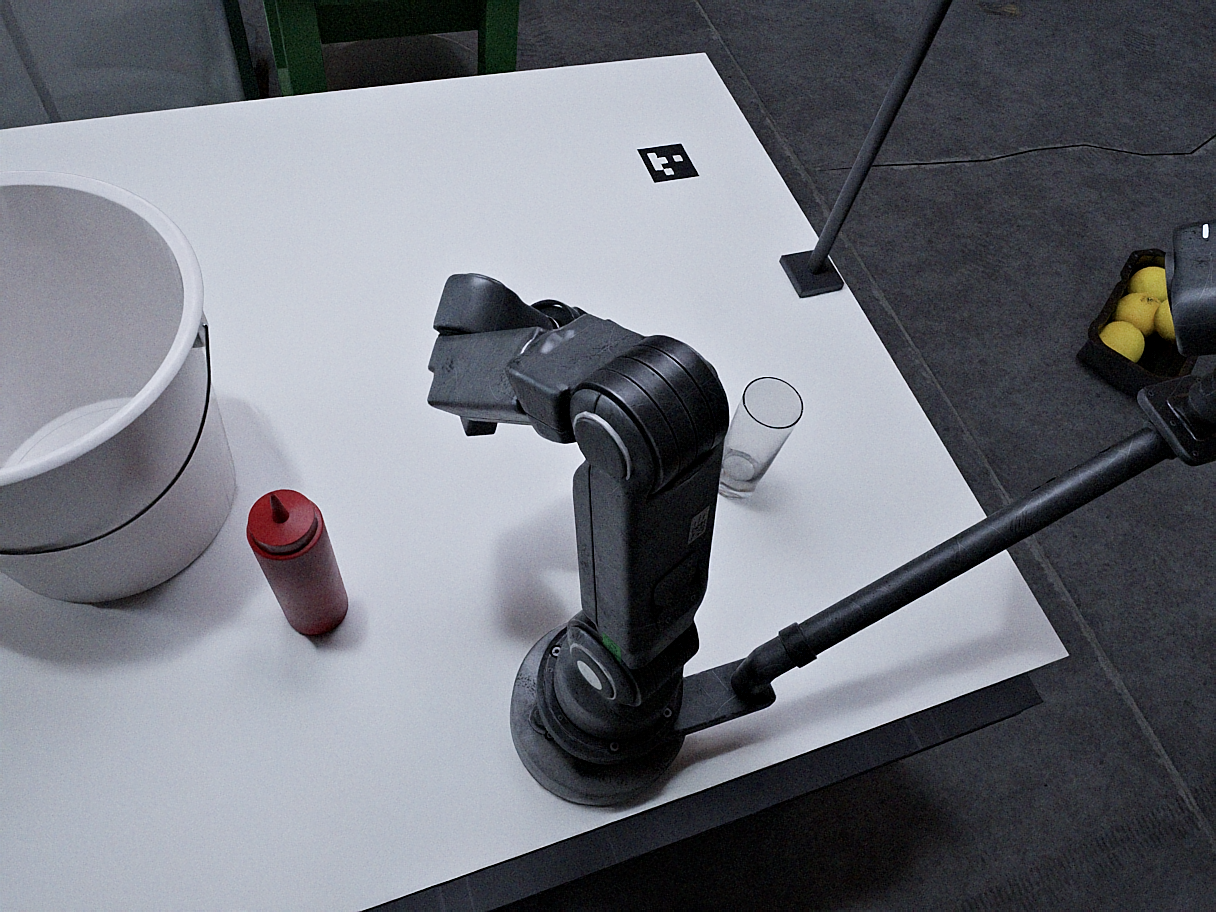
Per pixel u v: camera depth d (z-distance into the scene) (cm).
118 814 67.6
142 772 69.4
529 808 71.9
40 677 72.0
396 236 102.2
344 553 81.2
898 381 100.8
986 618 86.5
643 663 53.7
